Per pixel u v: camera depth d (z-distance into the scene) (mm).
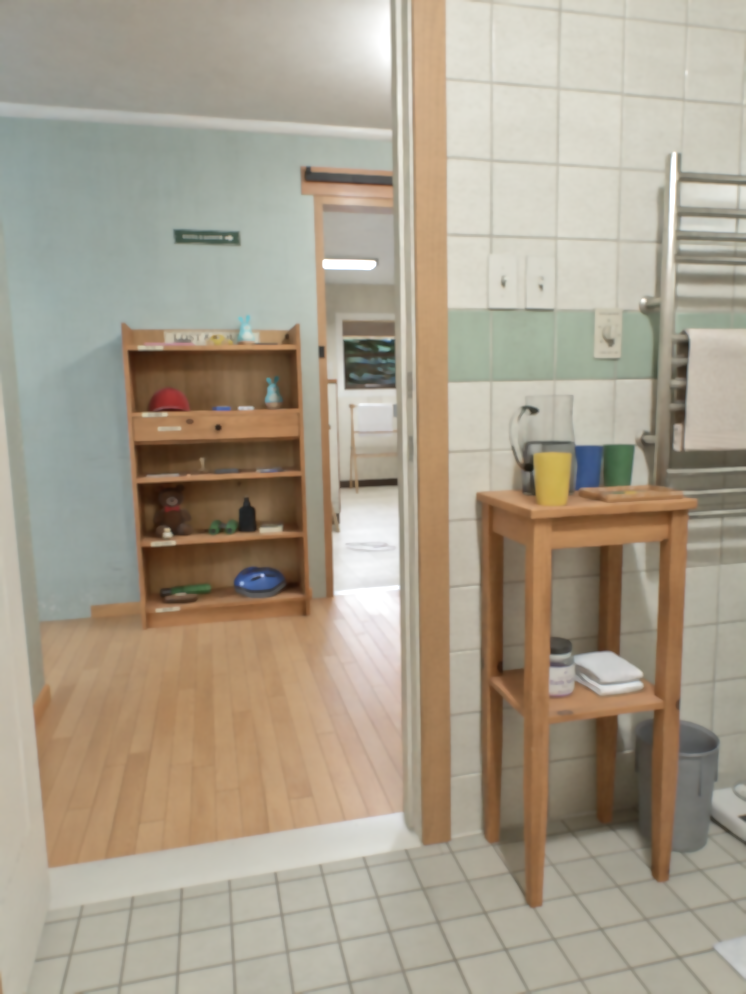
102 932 1420
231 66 2850
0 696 1188
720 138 1625
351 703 2477
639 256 1617
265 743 2199
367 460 8756
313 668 2813
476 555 1622
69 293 3341
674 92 1583
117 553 3551
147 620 3355
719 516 1646
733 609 1810
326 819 1790
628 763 1798
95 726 2341
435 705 1630
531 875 1448
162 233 3400
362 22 2541
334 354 8484
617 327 1621
